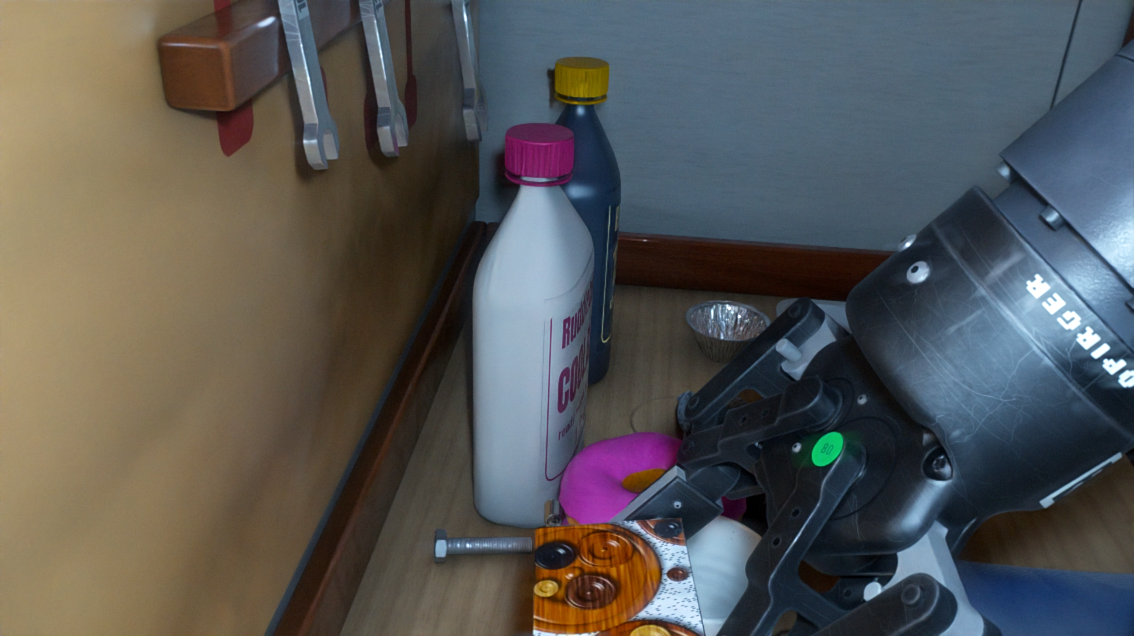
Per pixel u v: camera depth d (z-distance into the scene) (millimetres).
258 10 332
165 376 319
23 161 237
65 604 271
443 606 564
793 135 921
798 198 948
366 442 616
